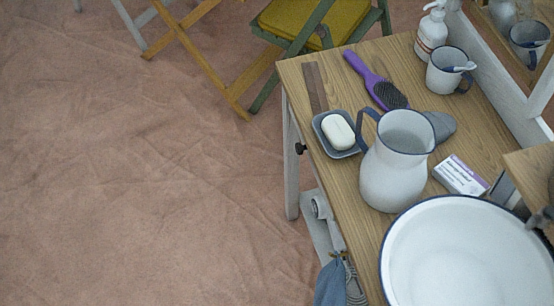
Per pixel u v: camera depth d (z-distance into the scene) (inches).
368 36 94.84
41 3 101.89
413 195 38.62
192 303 67.09
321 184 43.07
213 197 76.05
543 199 30.33
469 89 45.79
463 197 37.28
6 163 80.26
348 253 41.42
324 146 43.22
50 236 72.95
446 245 38.61
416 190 38.41
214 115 84.77
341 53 50.71
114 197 76.37
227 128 83.19
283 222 73.51
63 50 94.28
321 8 58.71
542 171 31.44
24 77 90.60
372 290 37.07
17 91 88.72
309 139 44.83
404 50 50.77
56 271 69.94
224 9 99.84
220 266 69.91
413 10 98.57
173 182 77.63
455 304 36.22
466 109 46.39
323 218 66.99
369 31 95.59
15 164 80.12
